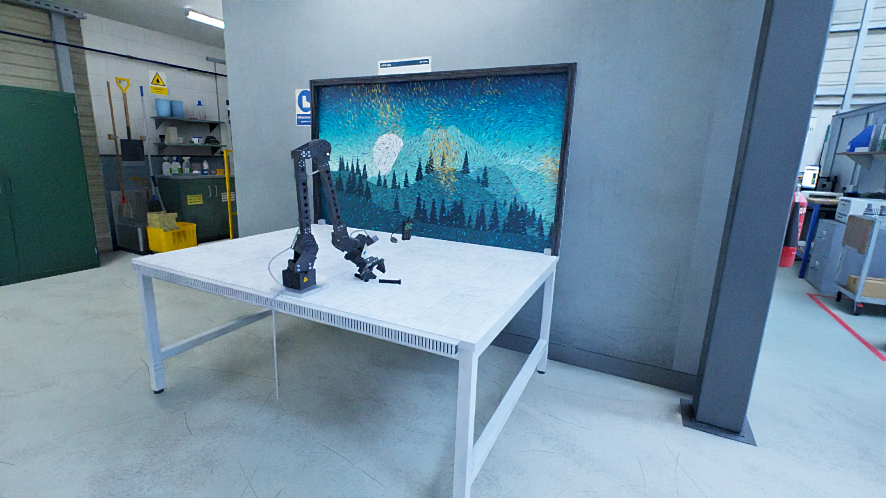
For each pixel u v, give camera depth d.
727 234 1.890
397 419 2.027
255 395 2.187
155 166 5.307
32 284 3.767
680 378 2.333
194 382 2.289
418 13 2.677
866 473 1.768
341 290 1.663
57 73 4.333
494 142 2.423
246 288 1.661
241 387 2.256
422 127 2.615
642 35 2.138
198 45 5.598
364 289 1.684
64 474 1.629
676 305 2.288
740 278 1.866
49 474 1.626
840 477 1.740
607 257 2.410
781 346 2.972
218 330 2.444
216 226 5.666
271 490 1.584
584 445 1.885
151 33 5.075
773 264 1.801
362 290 1.671
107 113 4.775
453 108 2.499
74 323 2.986
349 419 2.016
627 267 2.370
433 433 1.934
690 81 2.079
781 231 1.768
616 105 2.249
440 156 2.595
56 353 2.556
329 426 1.960
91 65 4.586
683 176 2.165
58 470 1.648
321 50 3.079
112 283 3.861
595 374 2.507
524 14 2.382
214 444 1.818
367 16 2.851
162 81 5.252
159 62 5.088
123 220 5.039
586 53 2.271
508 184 2.430
